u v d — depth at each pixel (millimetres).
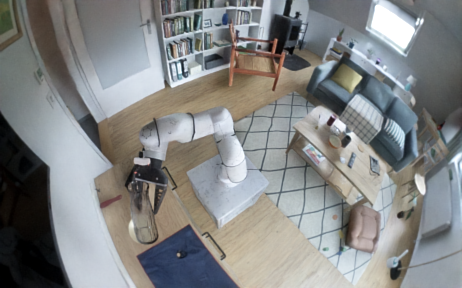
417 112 2167
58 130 522
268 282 947
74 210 418
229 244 1145
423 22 919
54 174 379
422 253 667
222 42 2432
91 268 297
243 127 1921
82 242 351
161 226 665
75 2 648
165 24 1589
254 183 957
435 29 730
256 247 1141
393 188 1491
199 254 608
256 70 2238
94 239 443
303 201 1408
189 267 561
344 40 3084
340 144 1273
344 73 1955
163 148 477
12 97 160
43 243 134
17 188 119
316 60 3634
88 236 414
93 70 1306
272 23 3037
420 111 2081
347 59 1995
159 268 532
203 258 598
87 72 1256
